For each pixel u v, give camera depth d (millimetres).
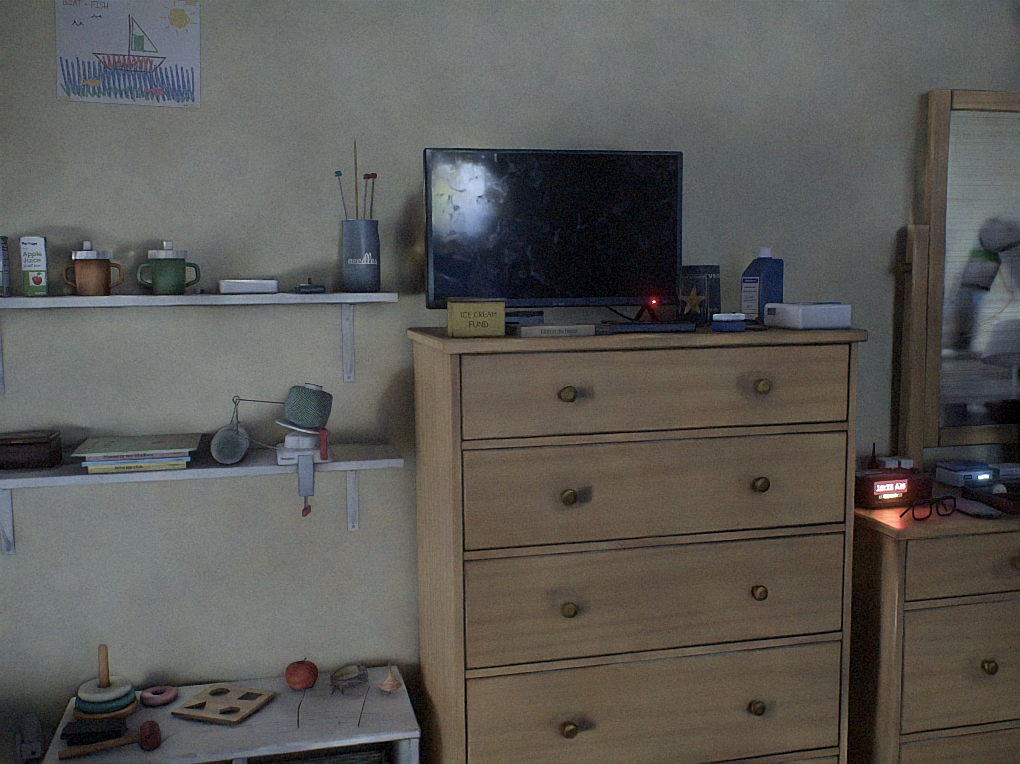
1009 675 2168
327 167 2226
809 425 2017
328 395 2095
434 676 2146
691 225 2439
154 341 2179
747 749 2060
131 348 2170
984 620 2138
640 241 2165
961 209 2525
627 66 2361
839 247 2538
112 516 2197
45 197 2099
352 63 2215
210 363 2211
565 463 1903
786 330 2013
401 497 2343
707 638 2012
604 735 1982
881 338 2593
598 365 1898
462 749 1916
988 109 2505
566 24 2317
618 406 1916
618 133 2373
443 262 2085
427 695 2254
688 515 1974
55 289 2122
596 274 2153
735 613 2021
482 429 1859
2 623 2167
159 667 2254
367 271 2142
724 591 2010
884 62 2513
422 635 2296
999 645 2154
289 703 2135
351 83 2219
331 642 2340
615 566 1949
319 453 2057
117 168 2126
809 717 2086
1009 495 2258
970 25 2558
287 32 2177
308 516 2297
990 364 2592
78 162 2107
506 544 1893
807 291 2530
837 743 2109
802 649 2065
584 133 2353
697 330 2043
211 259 2189
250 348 2228
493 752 1931
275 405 2254
